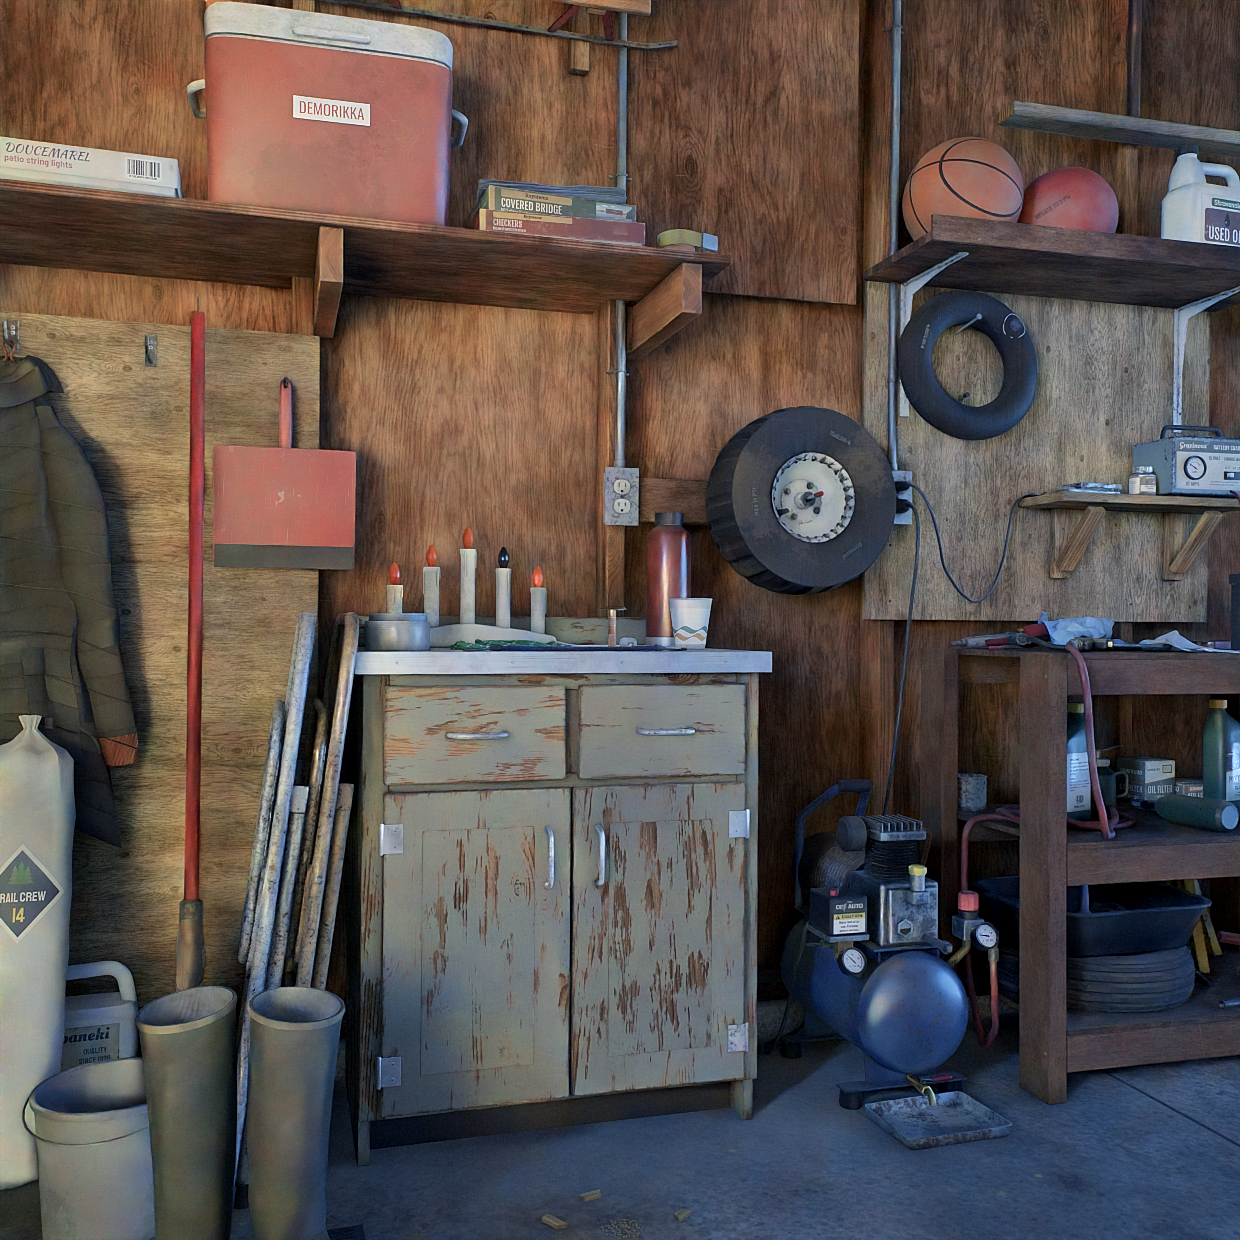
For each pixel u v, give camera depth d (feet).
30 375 6.562
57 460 6.482
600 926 6.284
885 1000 6.670
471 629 7.229
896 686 8.733
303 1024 4.557
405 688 5.998
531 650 6.327
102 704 6.563
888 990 6.682
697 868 6.433
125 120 6.965
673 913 6.395
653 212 7.866
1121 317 8.875
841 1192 5.825
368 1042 6.013
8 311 7.085
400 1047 5.994
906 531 8.381
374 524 7.677
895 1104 6.775
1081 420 8.781
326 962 5.776
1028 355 8.354
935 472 8.445
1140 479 8.417
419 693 6.016
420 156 6.470
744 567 7.740
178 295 7.346
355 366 7.643
